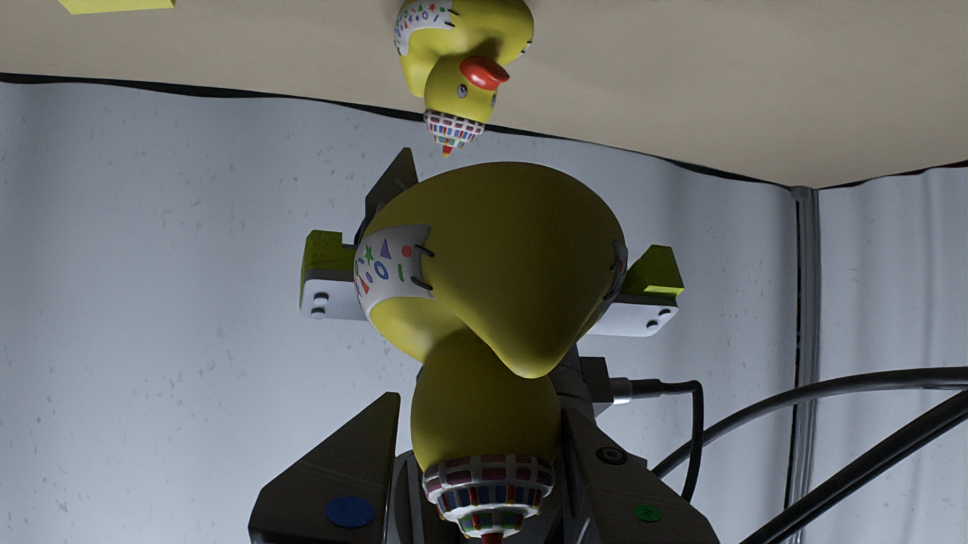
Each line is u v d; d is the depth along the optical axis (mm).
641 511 130
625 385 252
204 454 513
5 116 446
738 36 387
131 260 493
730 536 756
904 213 682
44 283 450
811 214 792
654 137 633
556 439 165
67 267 460
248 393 524
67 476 445
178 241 518
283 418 530
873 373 216
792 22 355
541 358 133
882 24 333
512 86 512
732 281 778
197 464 511
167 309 510
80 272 465
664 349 705
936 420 175
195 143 527
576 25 395
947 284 618
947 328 614
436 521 223
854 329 756
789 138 595
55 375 449
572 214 142
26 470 431
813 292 784
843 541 713
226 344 524
